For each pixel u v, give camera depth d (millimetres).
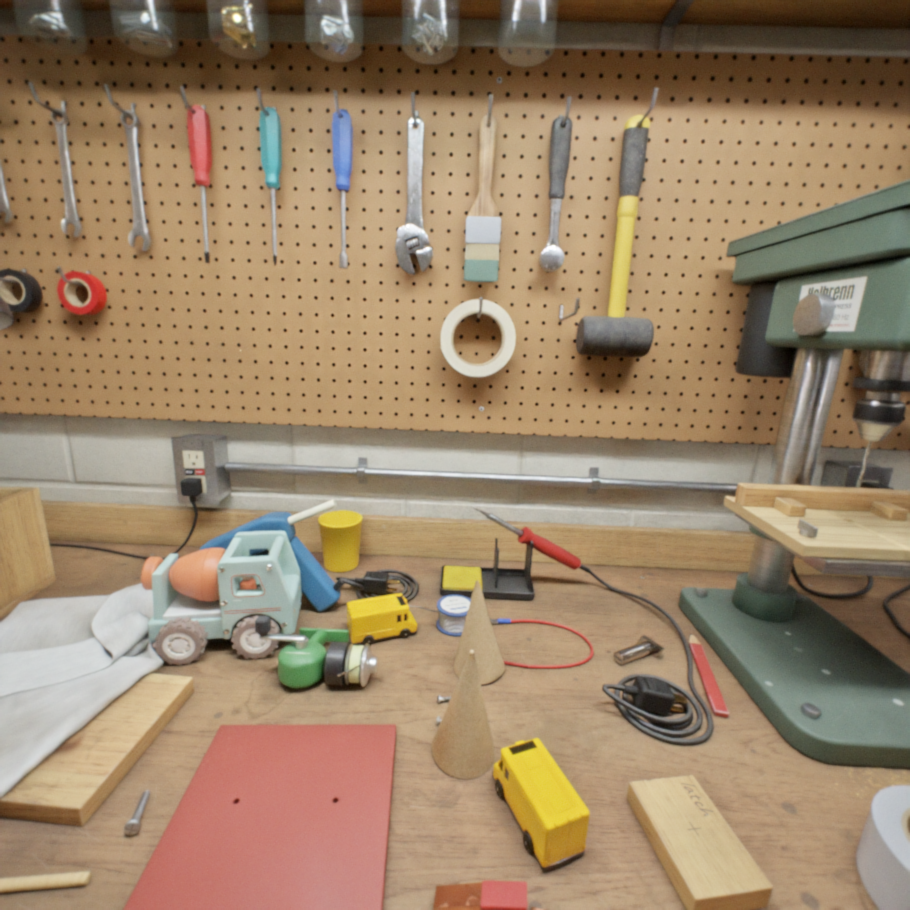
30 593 687
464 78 671
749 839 389
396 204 713
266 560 556
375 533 848
